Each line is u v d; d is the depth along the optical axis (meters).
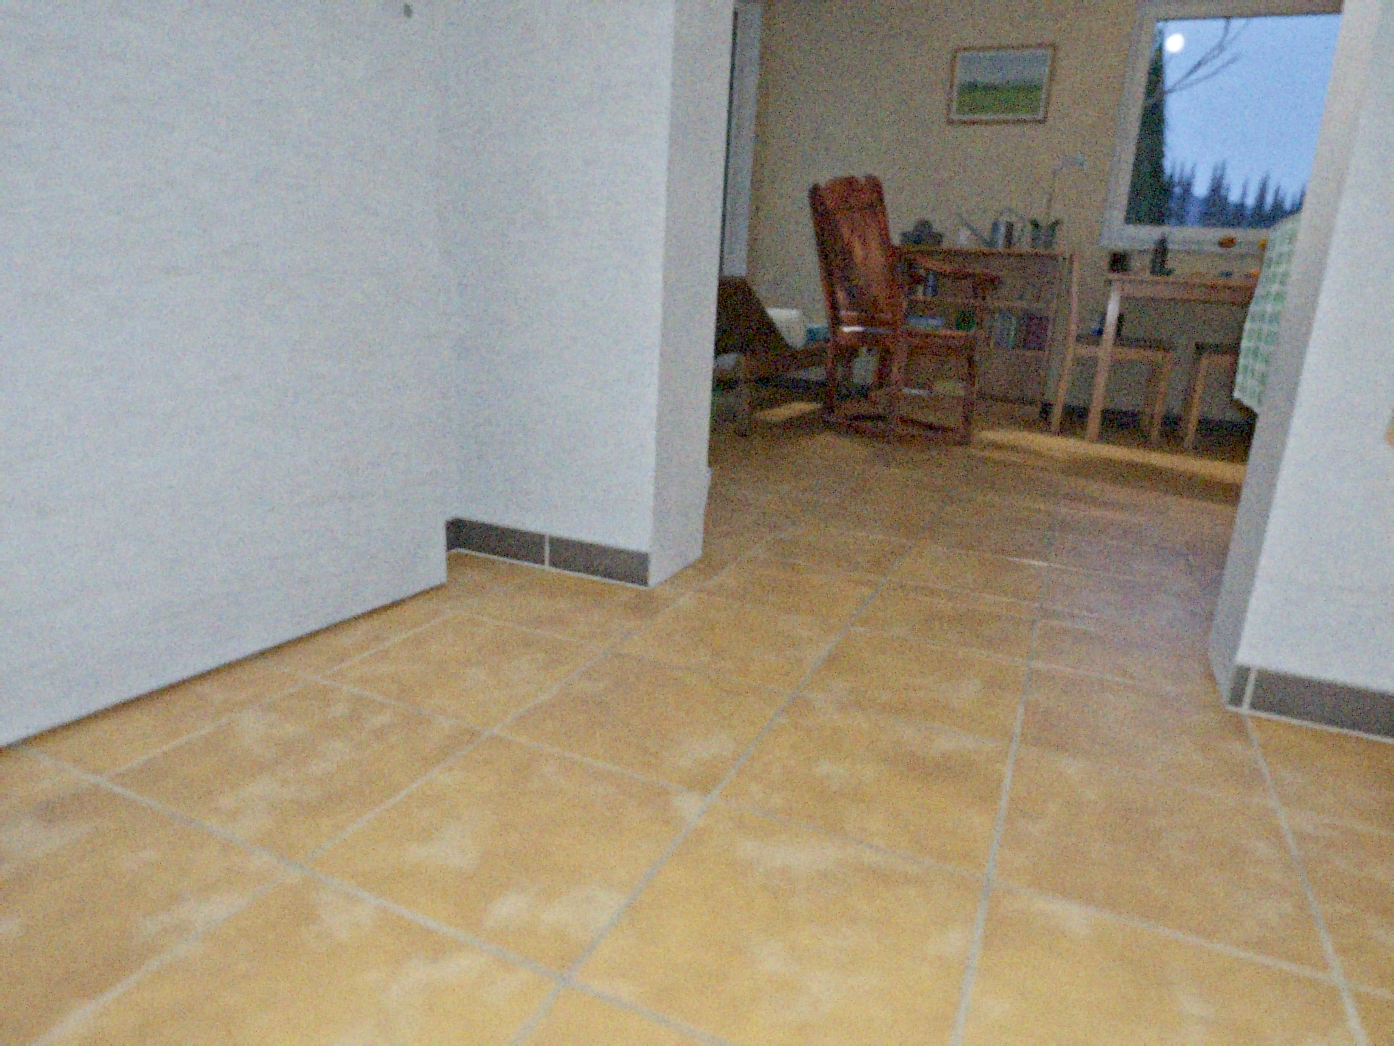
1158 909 0.864
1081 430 4.313
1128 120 4.435
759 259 5.291
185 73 1.070
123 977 0.708
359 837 0.907
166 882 0.822
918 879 0.892
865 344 3.641
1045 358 4.466
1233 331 4.369
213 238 1.140
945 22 4.592
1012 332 4.550
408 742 1.098
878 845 0.945
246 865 0.853
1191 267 4.382
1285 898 0.888
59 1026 0.658
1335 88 1.254
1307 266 1.261
